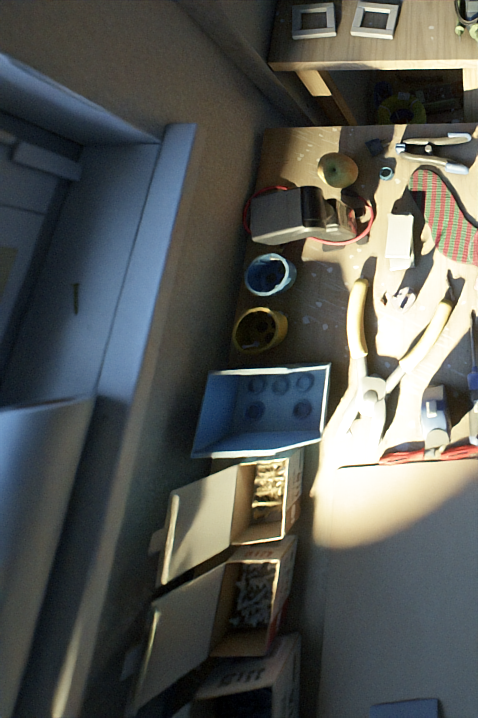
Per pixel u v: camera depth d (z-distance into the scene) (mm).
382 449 495
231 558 414
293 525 462
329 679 414
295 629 429
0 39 287
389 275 575
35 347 356
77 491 319
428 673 420
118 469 328
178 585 434
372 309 556
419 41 612
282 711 376
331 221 498
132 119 401
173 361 442
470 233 600
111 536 319
